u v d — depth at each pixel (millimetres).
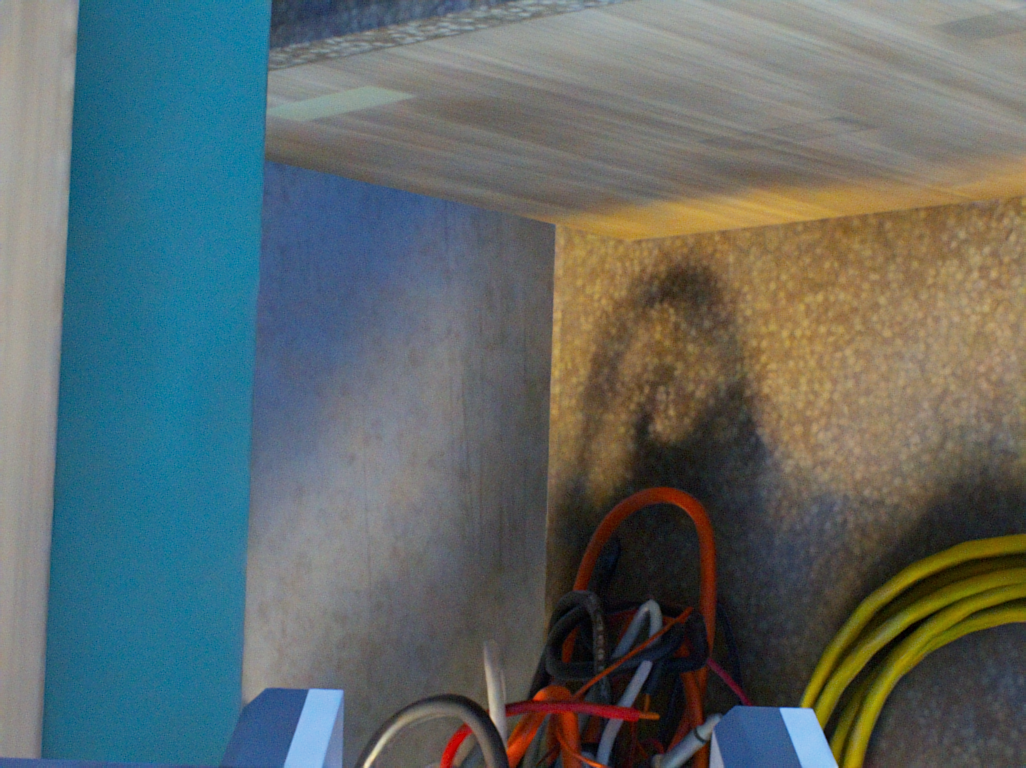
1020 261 916
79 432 293
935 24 684
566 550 1044
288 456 992
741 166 880
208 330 307
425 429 1047
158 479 301
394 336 1037
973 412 923
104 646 294
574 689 1034
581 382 1047
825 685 925
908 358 943
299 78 769
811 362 972
